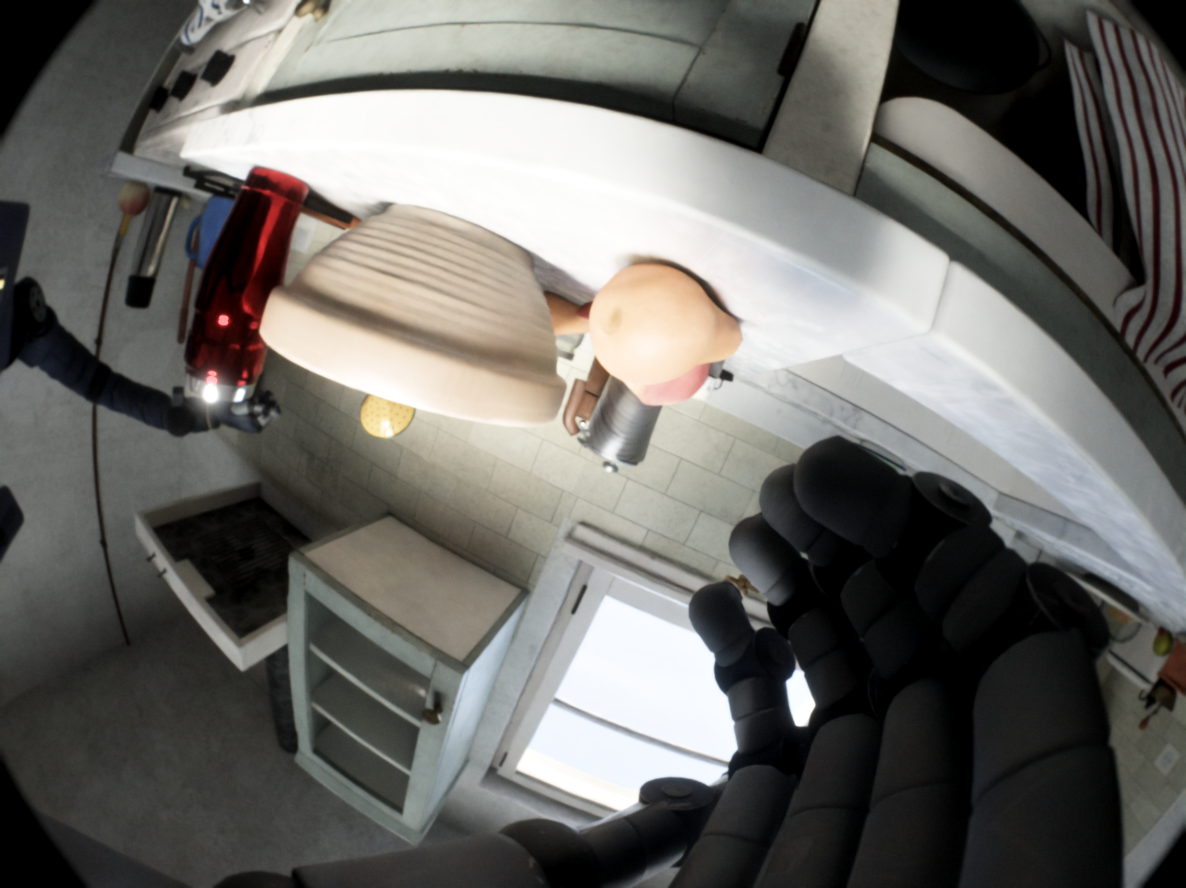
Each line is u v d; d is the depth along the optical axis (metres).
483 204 0.213
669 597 0.776
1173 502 0.096
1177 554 0.095
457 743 0.729
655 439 0.767
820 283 0.140
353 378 0.214
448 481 0.851
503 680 0.909
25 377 0.323
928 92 0.498
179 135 0.240
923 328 0.127
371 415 0.599
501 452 0.821
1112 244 0.169
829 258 0.130
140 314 0.723
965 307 0.121
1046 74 0.238
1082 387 0.111
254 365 0.280
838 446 0.050
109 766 0.369
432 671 0.563
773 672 0.079
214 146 0.174
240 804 0.677
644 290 0.191
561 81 0.177
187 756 0.676
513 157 0.143
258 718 1.038
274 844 0.630
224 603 0.602
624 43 0.166
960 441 0.574
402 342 0.219
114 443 0.745
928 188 0.148
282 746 0.986
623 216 0.162
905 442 0.595
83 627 0.595
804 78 0.149
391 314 0.224
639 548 0.800
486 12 0.180
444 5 0.182
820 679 0.065
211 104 0.214
